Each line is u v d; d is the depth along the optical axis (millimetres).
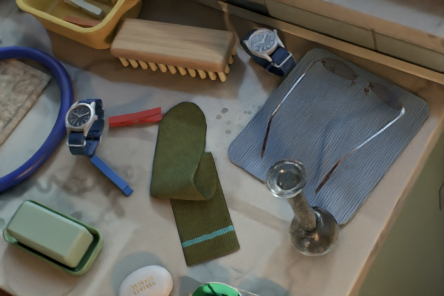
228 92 1039
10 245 1013
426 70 977
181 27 1053
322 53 1027
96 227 994
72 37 1128
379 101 975
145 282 921
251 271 918
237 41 1073
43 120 1092
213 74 1044
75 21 1142
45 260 969
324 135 971
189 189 958
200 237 949
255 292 905
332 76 1007
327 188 938
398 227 1001
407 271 1135
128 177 1016
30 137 1084
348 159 949
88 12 1153
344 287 882
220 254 933
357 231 909
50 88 1115
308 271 901
